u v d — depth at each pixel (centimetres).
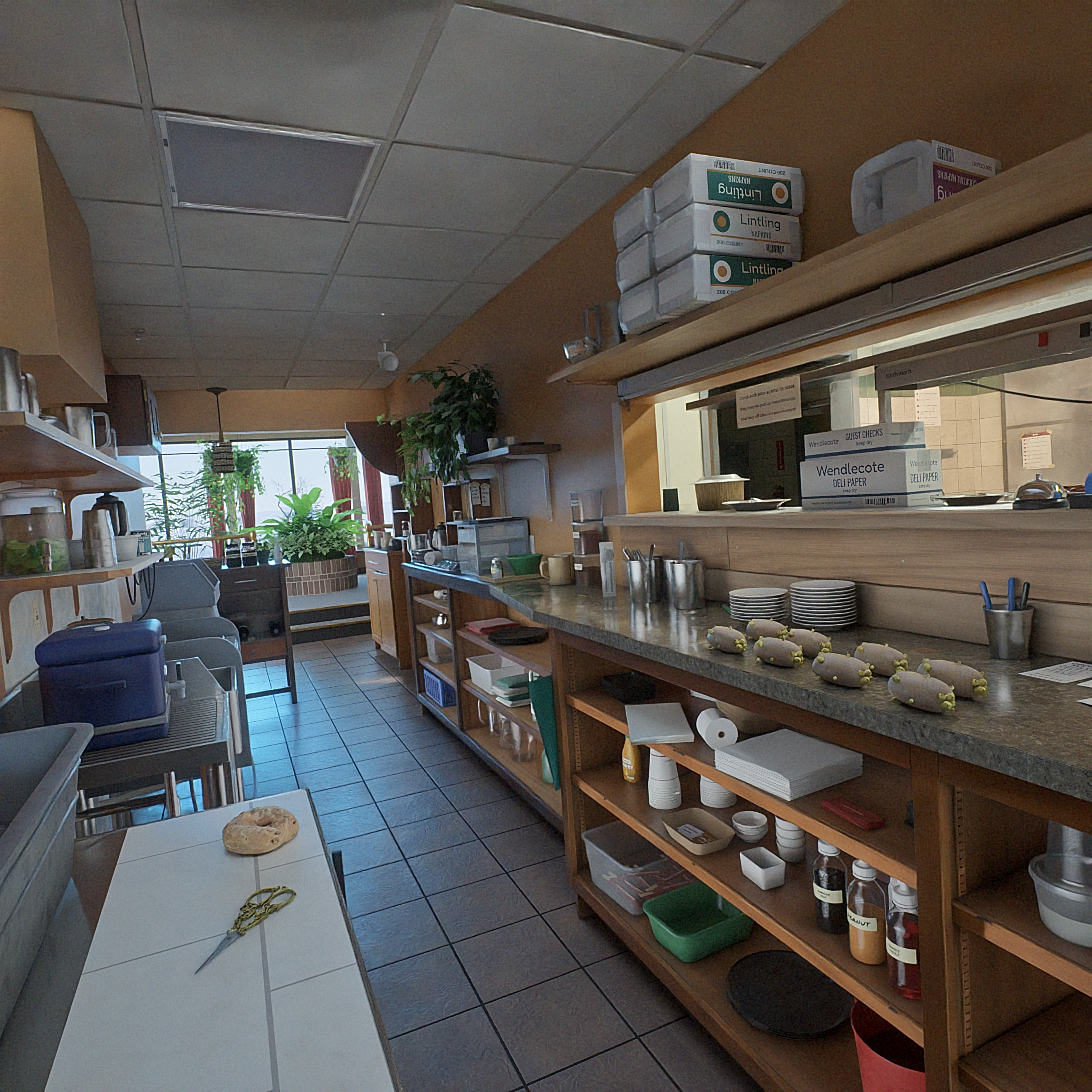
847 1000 160.7
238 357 463.8
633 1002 191.0
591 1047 176.5
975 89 136.0
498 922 231.7
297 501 999.8
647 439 269.3
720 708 186.4
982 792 97.0
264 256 288.2
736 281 168.6
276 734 450.0
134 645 170.6
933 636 153.9
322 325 400.3
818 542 181.4
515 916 234.4
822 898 137.7
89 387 224.9
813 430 686.9
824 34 166.6
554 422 318.7
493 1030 184.6
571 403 301.8
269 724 473.1
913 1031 113.8
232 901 78.5
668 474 362.2
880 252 131.0
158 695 173.9
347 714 483.0
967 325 339.3
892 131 152.8
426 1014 192.2
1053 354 139.8
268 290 331.8
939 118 143.0
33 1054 58.1
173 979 65.8
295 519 965.5
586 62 174.9
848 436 181.2
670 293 174.4
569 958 211.0
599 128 206.9
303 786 360.3
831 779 143.7
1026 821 113.4
